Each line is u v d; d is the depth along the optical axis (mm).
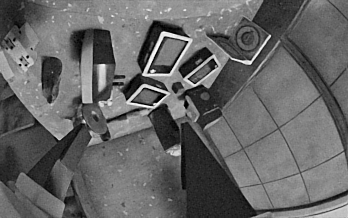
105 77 146
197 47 312
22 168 363
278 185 328
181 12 163
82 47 137
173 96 462
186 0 148
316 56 178
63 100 231
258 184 396
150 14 147
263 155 384
